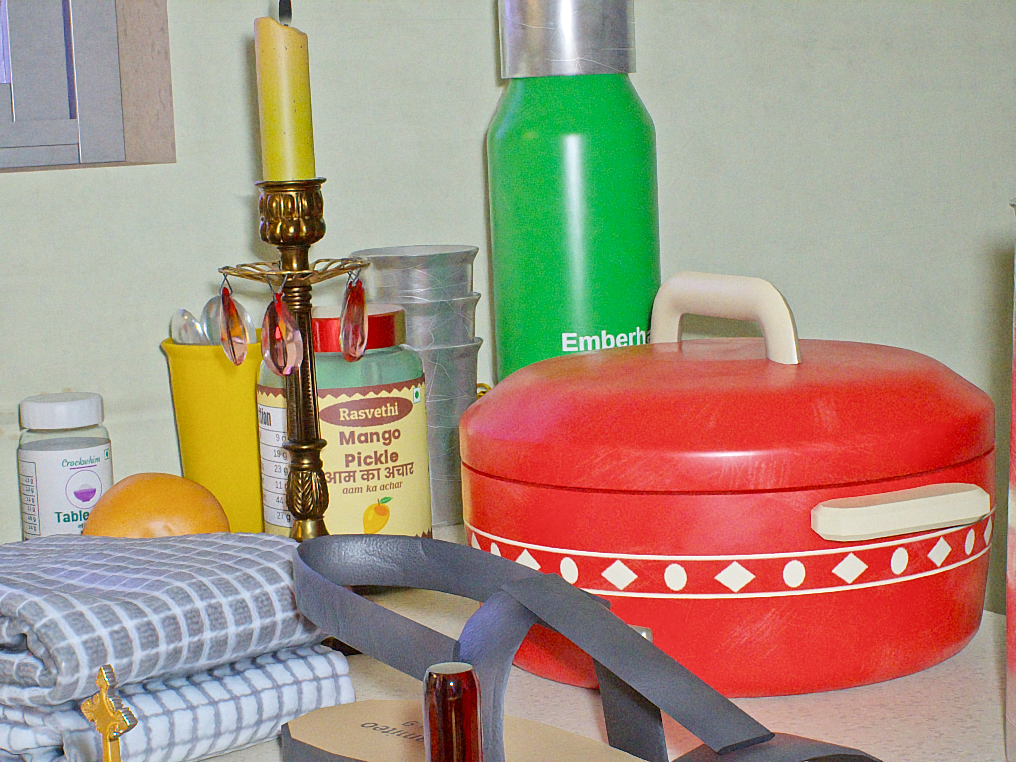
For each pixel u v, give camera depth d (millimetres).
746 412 875
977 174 1558
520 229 1150
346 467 1088
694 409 879
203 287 1309
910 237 1537
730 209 1469
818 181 1498
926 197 1540
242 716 830
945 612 908
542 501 897
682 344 989
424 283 1240
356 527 1092
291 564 864
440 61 1365
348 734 775
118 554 875
